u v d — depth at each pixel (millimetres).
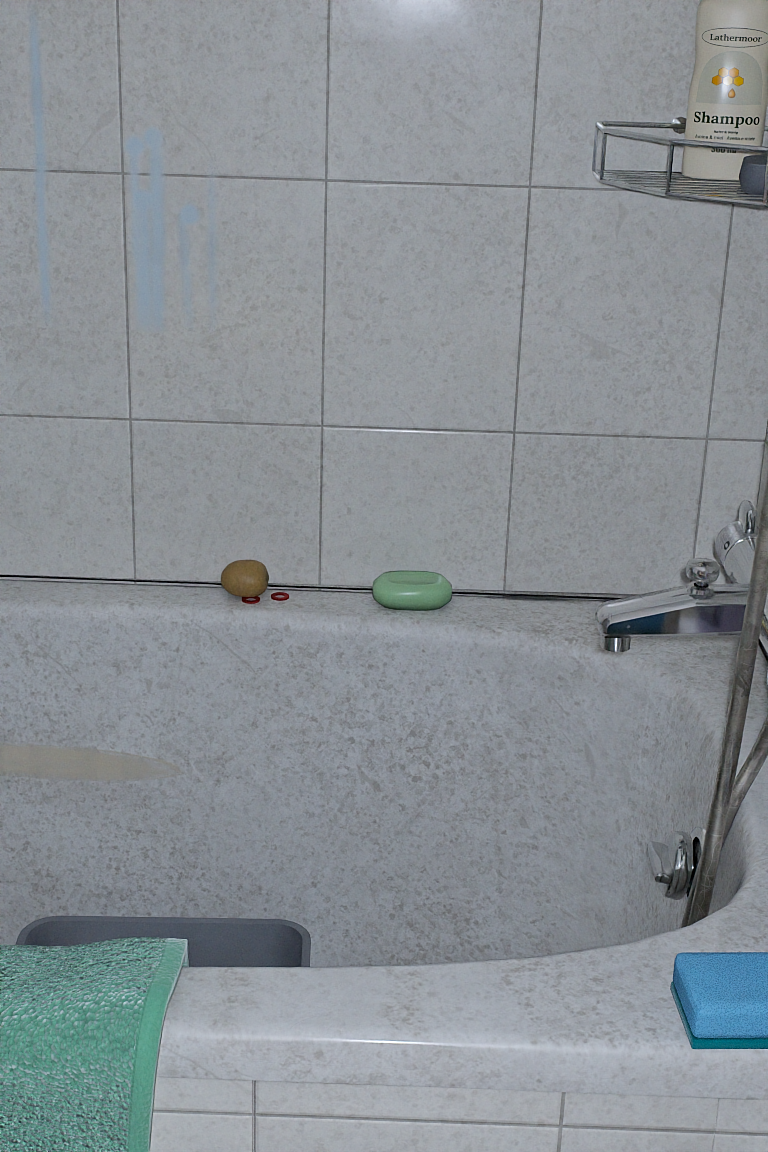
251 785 1661
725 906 1145
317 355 1595
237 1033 988
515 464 1633
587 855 1591
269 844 1677
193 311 1581
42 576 1685
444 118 1507
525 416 1614
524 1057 987
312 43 1485
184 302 1578
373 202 1538
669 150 1369
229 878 1689
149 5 1475
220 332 1588
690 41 1477
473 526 1659
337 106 1505
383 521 1659
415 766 1638
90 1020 972
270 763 1653
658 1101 1007
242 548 1673
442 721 1620
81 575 1689
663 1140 1018
